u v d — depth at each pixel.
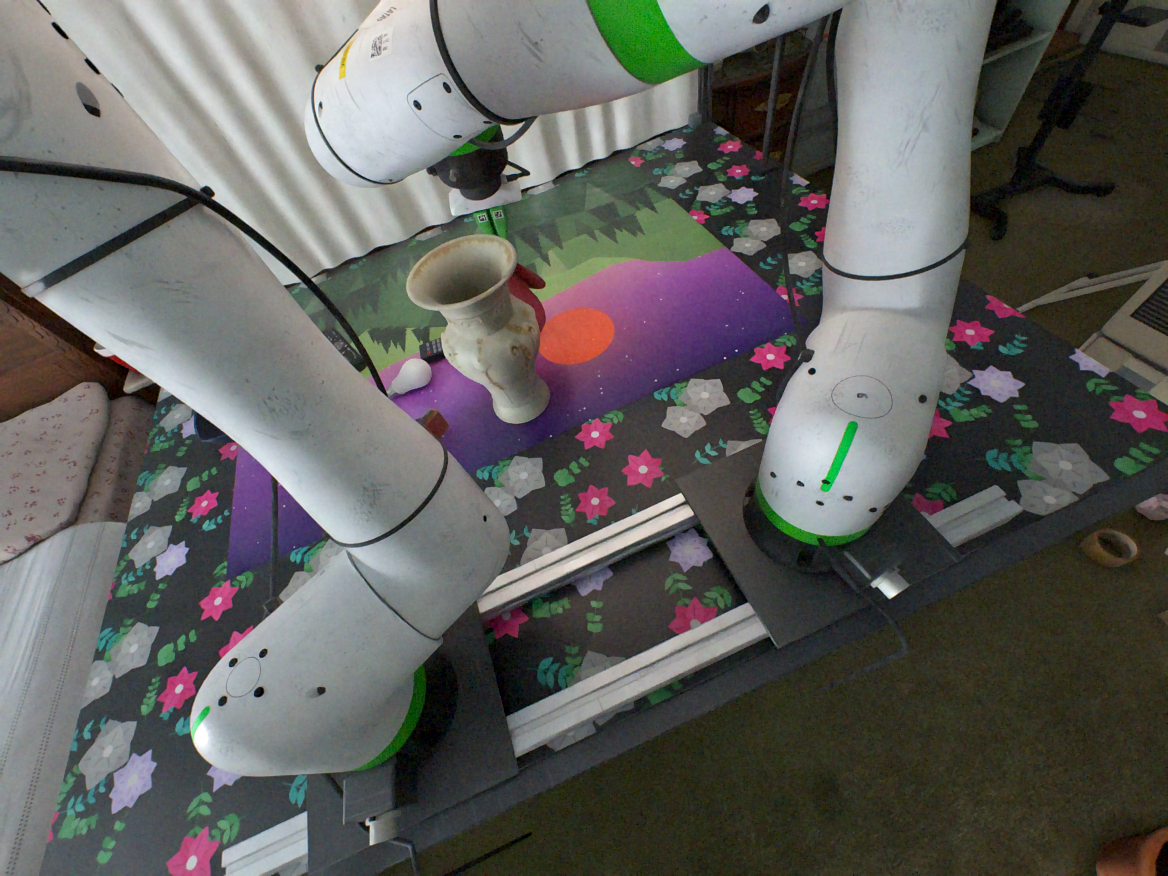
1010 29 1.899
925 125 0.356
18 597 1.131
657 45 0.237
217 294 0.262
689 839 1.065
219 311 0.264
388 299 1.169
